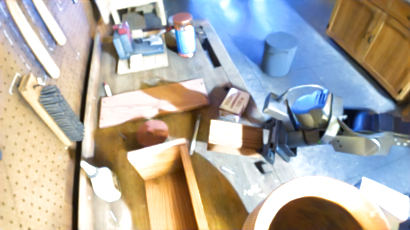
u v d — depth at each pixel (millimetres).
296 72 2195
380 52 1847
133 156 490
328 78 2131
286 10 3050
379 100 1933
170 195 571
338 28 2276
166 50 1007
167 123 742
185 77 885
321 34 2641
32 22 513
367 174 1492
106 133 724
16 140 383
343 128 354
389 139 323
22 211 347
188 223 526
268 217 287
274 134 482
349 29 2131
